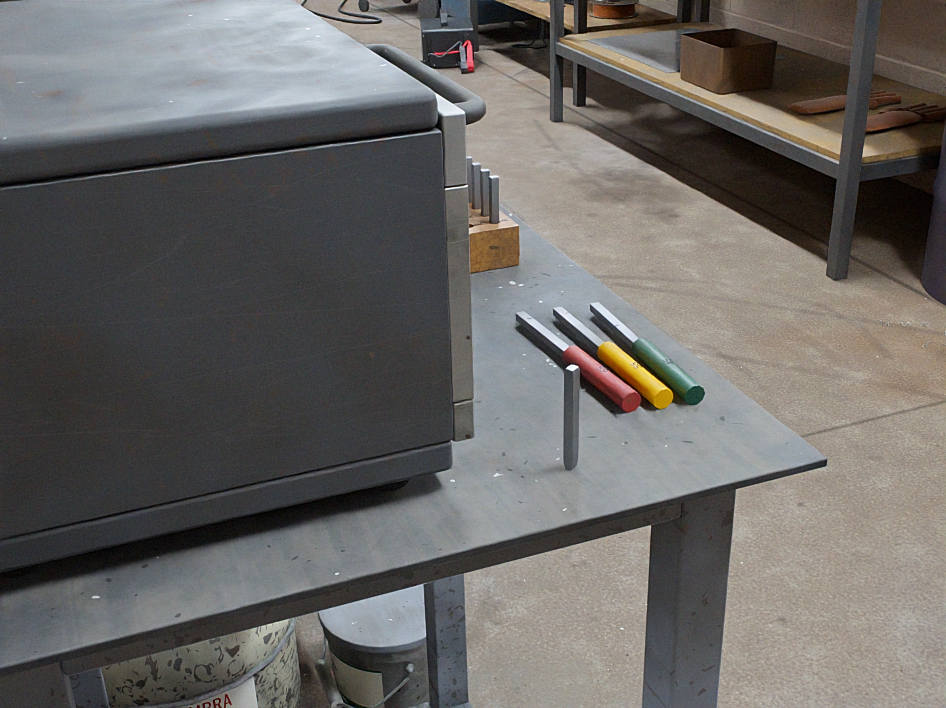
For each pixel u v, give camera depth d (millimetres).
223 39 666
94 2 790
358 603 1608
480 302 882
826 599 1874
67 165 500
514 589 1918
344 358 587
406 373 604
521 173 3910
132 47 652
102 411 551
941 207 2840
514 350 807
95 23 721
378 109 540
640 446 689
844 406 2436
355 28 6247
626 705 1674
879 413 2406
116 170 513
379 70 585
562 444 693
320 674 1642
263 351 569
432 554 598
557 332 832
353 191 552
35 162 494
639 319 848
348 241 562
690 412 723
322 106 532
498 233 928
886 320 2806
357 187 552
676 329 2791
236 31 686
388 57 745
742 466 666
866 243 3259
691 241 3308
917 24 3537
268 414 584
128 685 1353
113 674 1356
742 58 3480
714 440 693
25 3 794
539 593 1907
